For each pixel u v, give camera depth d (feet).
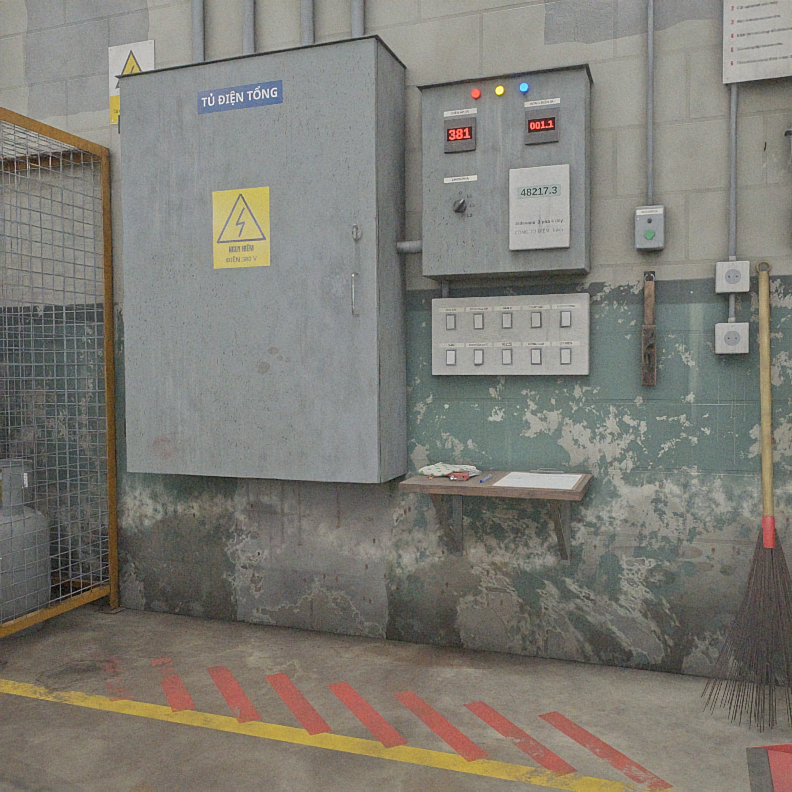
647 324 7.335
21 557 8.543
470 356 7.875
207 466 8.135
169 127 8.134
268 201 7.778
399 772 5.691
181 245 8.139
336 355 7.595
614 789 5.442
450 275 7.641
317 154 7.581
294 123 7.651
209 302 8.052
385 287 7.647
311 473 7.734
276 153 7.729
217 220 7.982
